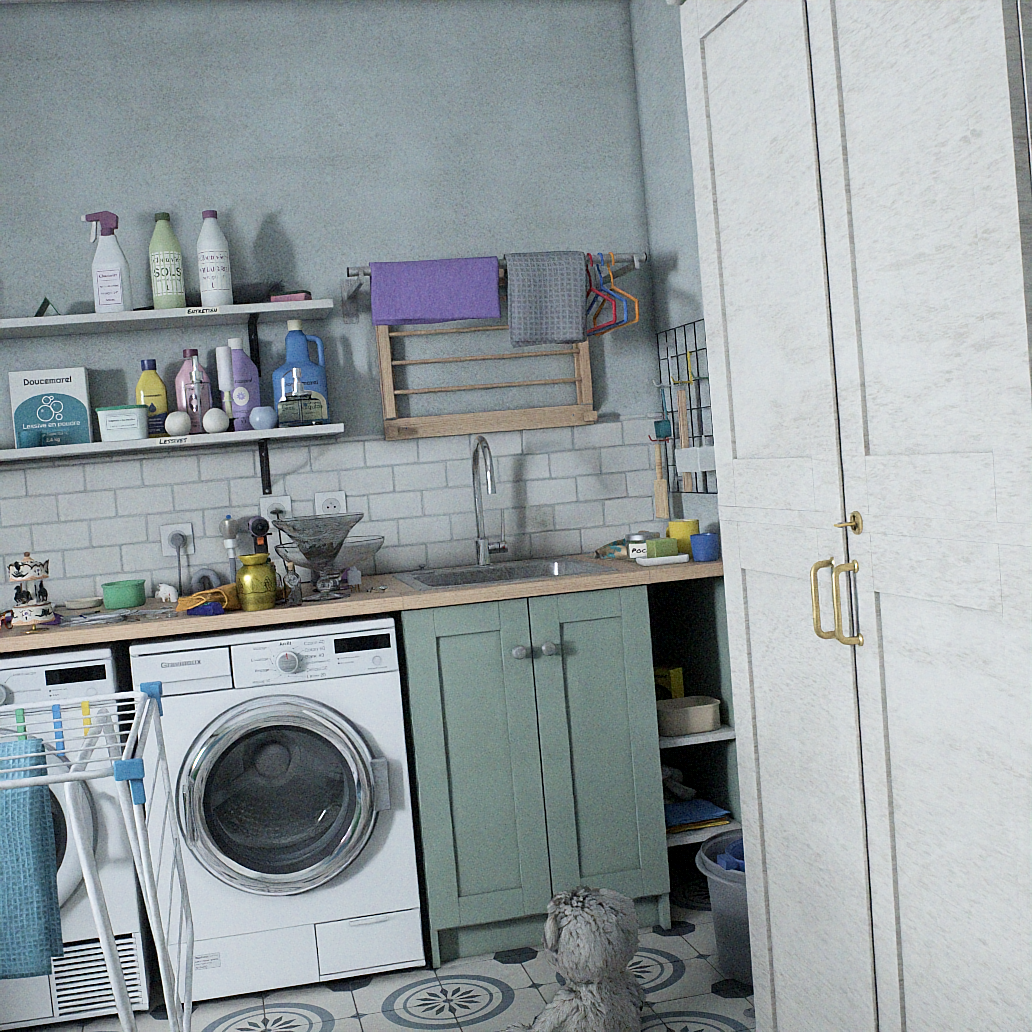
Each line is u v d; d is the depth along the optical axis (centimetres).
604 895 266.7
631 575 321.6
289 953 307.8
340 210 368.0
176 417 336.2
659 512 379.5
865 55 159.6
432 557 376.2
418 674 312.8
